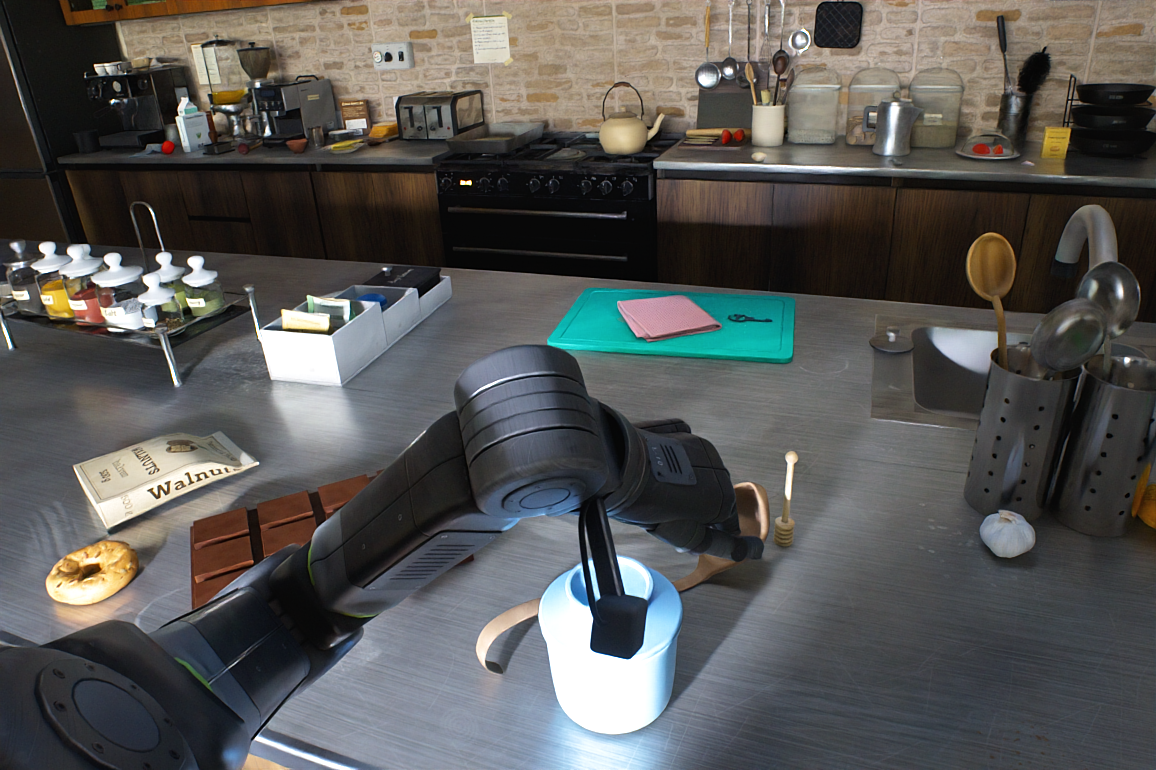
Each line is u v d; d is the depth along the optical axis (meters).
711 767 0.571
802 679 0.641
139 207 3.782
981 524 0.809
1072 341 0.672
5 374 1.308
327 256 3.492
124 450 0.977
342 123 3.826
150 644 0.323
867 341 1.241
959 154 2.644
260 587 0.522
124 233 3.900
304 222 3.454
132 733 0.243
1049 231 2.414
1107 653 0.641
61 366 1.326
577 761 0.583
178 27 3.933
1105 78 2.656
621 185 2.816
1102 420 0.732
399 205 3.238
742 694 0.631
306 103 3.537
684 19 3.075
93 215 3.926
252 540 0.807
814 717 0.606
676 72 3.180
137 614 0.751
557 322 1.381
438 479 0.399
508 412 0.363
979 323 1.278
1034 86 2.640
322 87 3.627
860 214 2.603
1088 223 0.830
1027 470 0.775
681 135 3.228
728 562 0.743
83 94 3.945
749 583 0.752
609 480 0.410
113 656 0.292
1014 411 0.757
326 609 0.487
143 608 0.759
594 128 3.405
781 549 0.794
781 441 0.983
